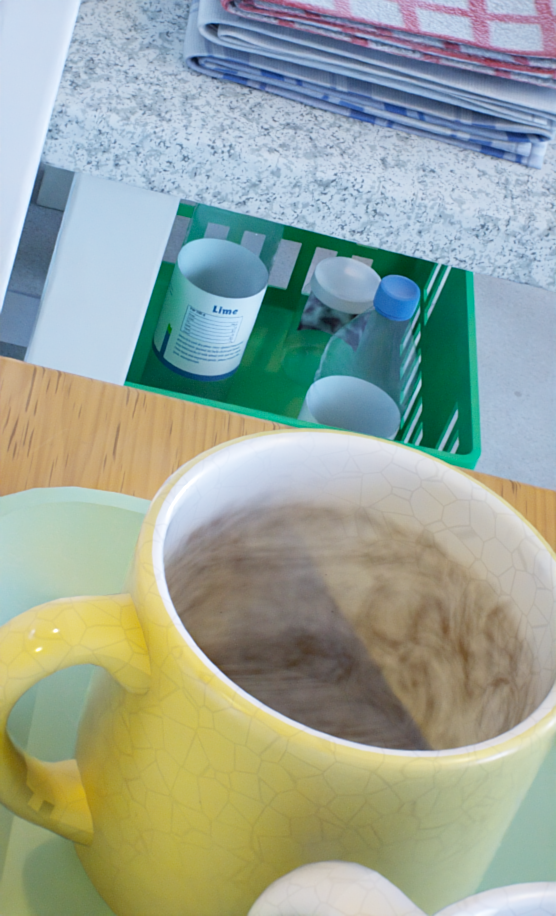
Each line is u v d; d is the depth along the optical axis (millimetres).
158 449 654
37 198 2407
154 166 1026
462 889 525
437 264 2288
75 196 1061
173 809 503
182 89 1041
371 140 1048
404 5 1056
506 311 2477
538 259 1043
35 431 647
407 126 1061
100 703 522
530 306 2493
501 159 1063
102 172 1030
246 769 486
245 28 1041
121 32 1061
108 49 1049
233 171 1025
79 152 1024
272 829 492
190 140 1018
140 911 524
